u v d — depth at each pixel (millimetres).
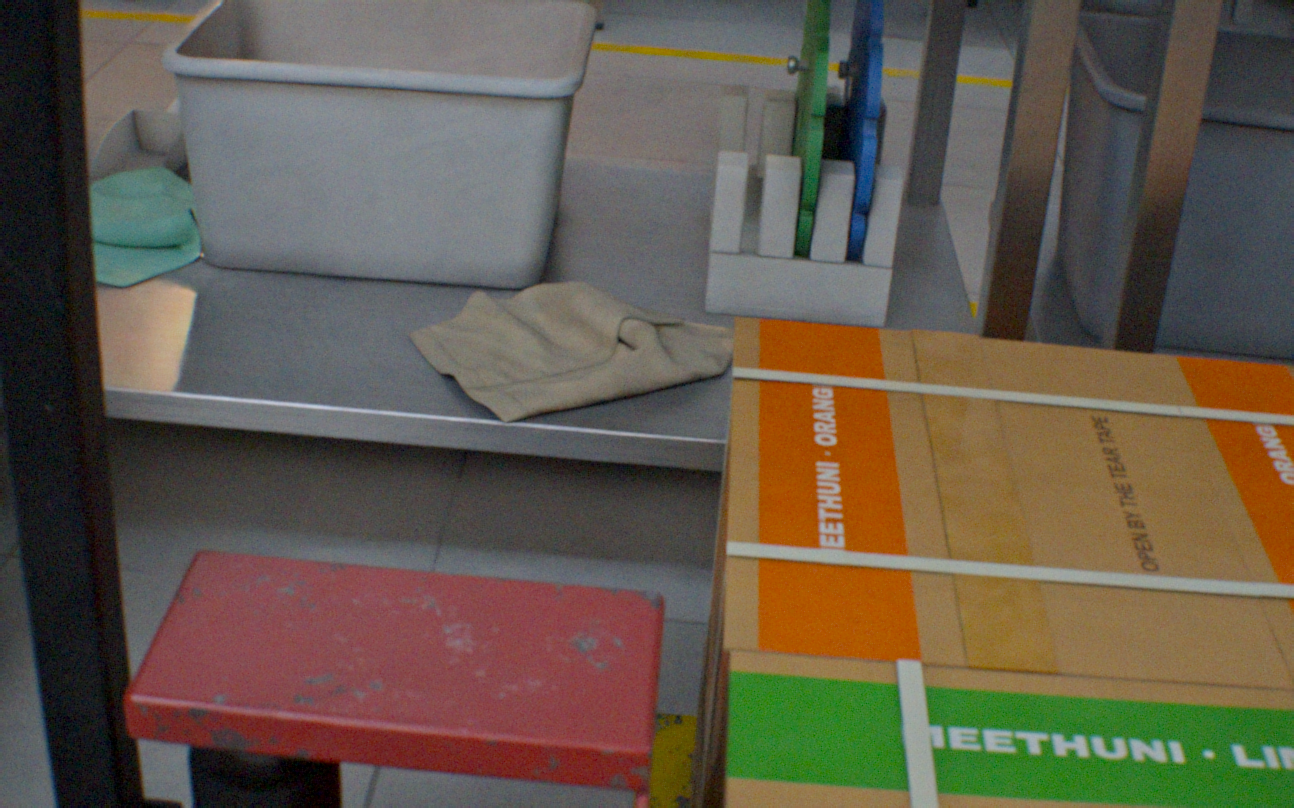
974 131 2916
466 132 1639
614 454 1504
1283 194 1633
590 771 730
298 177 1667
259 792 778
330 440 1848
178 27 3127
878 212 1665
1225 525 1043
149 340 1578
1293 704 885
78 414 714
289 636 773
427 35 1869
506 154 1650
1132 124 1609
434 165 1658
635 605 816
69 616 758
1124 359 1239
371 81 1602
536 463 1840
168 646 758
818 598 944
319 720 726
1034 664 901
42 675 774
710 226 1884
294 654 761
